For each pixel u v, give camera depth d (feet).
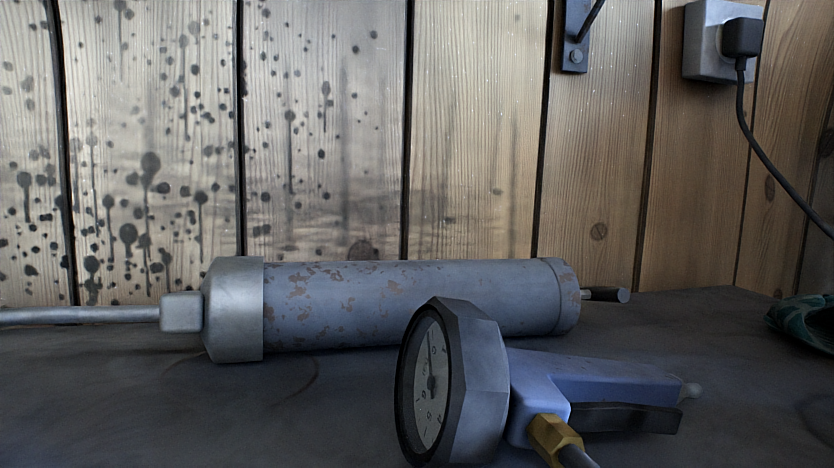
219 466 0.686
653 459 0.726
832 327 1.243
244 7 1.299
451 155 1.532
